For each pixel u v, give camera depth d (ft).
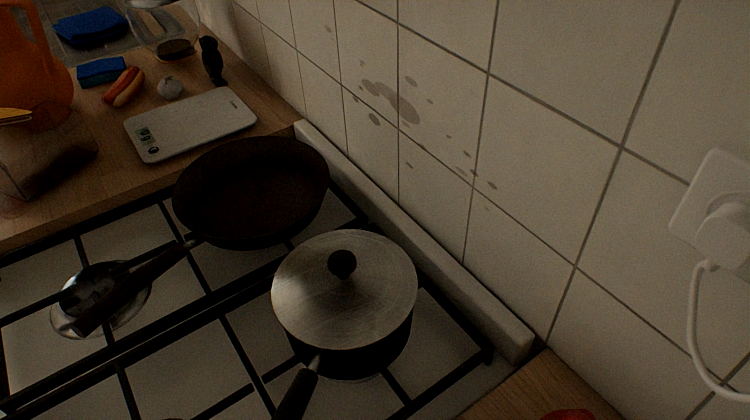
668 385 1.489
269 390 1.990
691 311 1.183
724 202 1.079
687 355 1.380
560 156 1.464
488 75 1.575
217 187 2.677
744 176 1.020
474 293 2.088
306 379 1.528
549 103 1.413
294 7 2.585
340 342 1.659
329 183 2.717
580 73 1.283
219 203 2.583
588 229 1.493
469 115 1.742
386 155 2.416
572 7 1.222
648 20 1.079
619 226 1.389
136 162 2.886
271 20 2.933
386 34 1.966
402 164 2.317
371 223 2.468
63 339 2.191
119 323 2.232
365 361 1.761
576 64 1.282
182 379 2.036
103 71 3.534
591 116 1.311
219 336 2.179
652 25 1.077
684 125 1.111
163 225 2.694
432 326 2.183
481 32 1.520
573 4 1.216
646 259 1.358
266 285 2.225
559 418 1.621
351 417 1.901
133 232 2.662
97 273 2.352
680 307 1.331
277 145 2.795
